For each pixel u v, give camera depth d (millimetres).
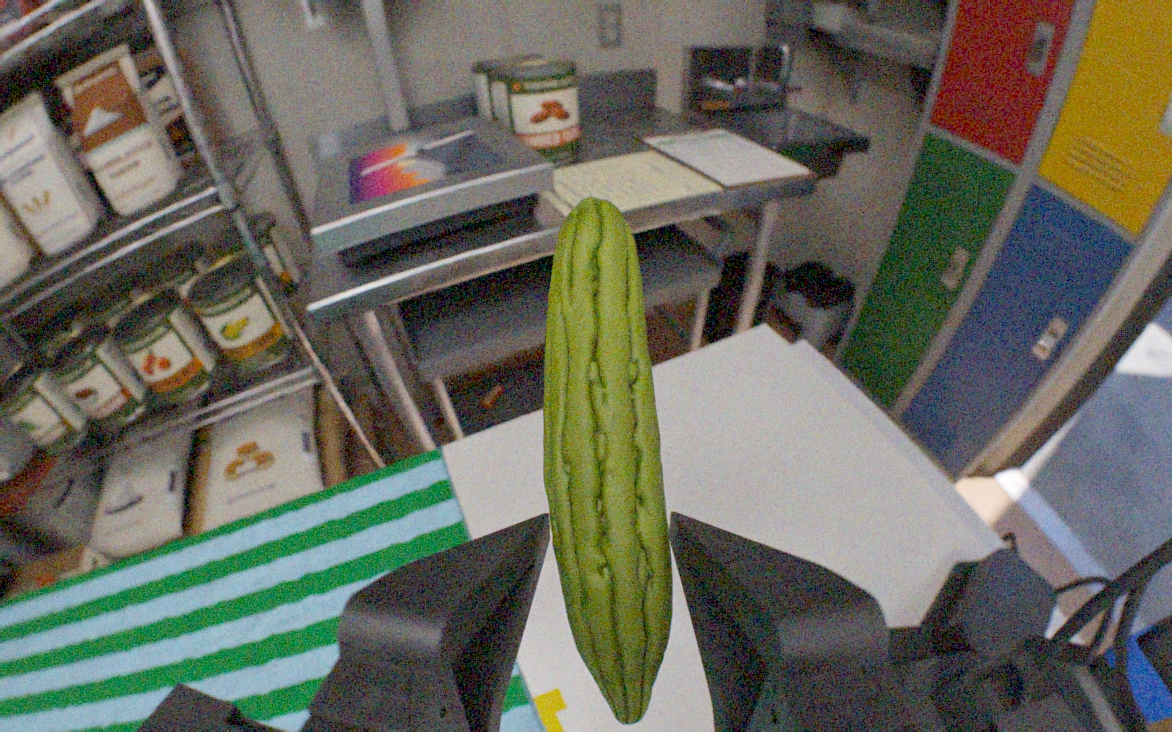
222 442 893
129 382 694
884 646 55
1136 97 363
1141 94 351
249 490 820
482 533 418
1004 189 714
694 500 424
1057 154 565
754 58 1062
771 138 1245
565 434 127
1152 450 1057
